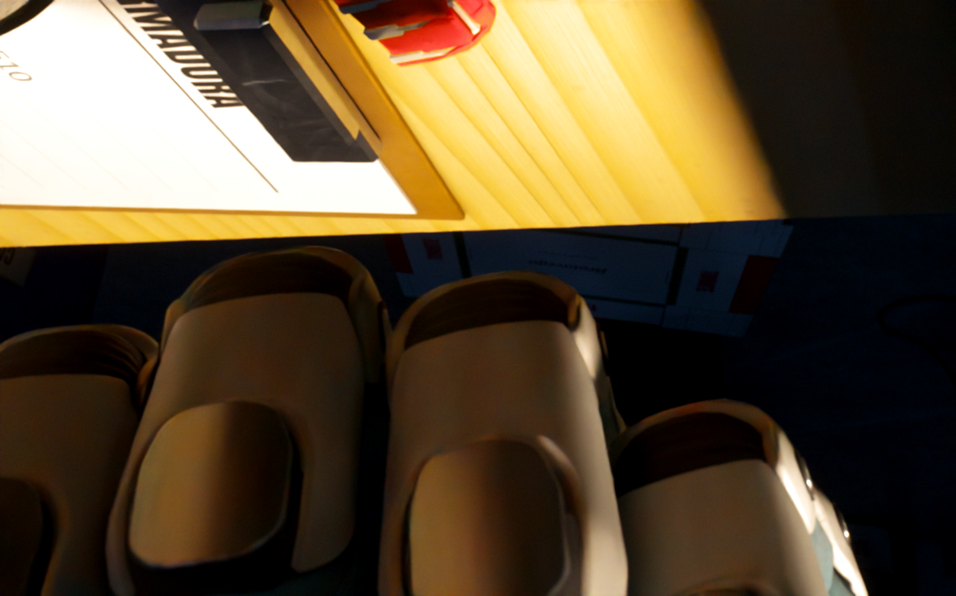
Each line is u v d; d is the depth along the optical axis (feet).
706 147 0.964
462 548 0.171
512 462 0.182
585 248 6.335
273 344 0.218
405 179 1.095
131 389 0.243
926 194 0.976
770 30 0.800
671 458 0.216
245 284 0.243
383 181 1.098
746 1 0.775
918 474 12.421
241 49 0.813
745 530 0.193
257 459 0.189
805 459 12.622
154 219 1.327
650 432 0.226
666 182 1.034
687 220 1.098
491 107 0.962
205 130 1.060
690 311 6.938
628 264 6.439
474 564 0.169
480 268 6.866
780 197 1.024
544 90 0.923
